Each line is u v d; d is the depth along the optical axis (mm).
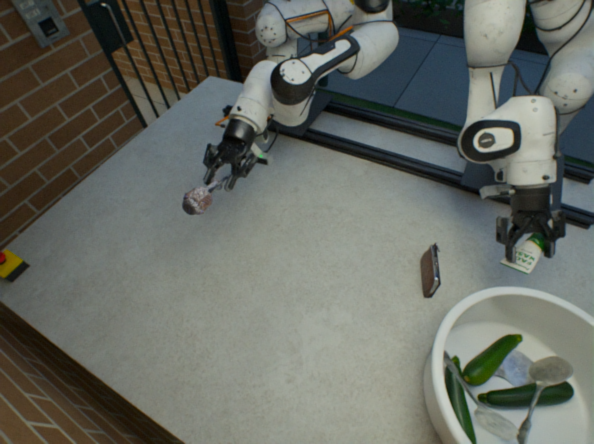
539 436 658
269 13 966
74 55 1324
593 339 641
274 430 701
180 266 961
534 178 633
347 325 828
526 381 719
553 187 995
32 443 506
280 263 947
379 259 936
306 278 914
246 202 1093
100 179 1204
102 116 1534
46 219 1103
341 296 876
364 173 1140
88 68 1394
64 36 1248
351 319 837
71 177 1514
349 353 788
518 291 681
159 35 2637
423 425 689
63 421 669
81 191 1173
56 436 585
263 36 993
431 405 664
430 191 1075
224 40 2216
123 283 938
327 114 1354
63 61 1297
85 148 1521
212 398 745
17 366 789
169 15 2422
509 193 676
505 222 681
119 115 1610
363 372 760
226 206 1088
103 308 894
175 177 1185
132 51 2971
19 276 972
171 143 1303
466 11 635
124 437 830
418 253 939
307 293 887
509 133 625
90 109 1471
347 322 833
